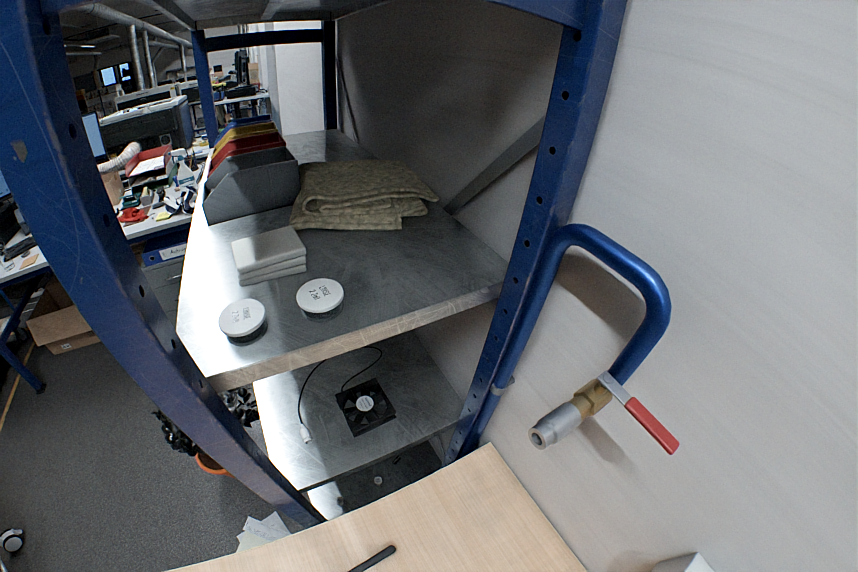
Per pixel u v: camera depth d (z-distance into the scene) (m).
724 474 0.195
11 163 0.070
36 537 0.630
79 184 0.098
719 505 0.197
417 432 0.575
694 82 0.164
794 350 0.141
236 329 0.259
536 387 0.432
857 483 0.086
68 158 0.089
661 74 0.184
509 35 0.299
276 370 0.277
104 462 1.037
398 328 0.328
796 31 0.089
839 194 0.099
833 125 0.091
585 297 0.322
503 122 0.356
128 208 1.246
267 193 0.459
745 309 0.174
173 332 0.192
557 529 0.449
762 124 0.133
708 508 0.208
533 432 0.234
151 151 1.603
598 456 0.344
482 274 0.382
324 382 0.645
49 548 0.627
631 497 0.300
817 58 0.085
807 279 0.129
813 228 0.120
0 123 0.059
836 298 0.111
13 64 0.052
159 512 0.953
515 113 0.335
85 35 5.346
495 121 0.367
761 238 0.155
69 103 0.087
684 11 0.146
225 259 0.370
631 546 0.302
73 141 0.093
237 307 0.280
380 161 0.582
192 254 0.374
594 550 0.369
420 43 0.449
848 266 0.102
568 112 0.230
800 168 0.119
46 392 1.201
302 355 0.282
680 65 0.168
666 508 0.254
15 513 0.650
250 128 0.673
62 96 0.081
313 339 0.285
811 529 0.112
